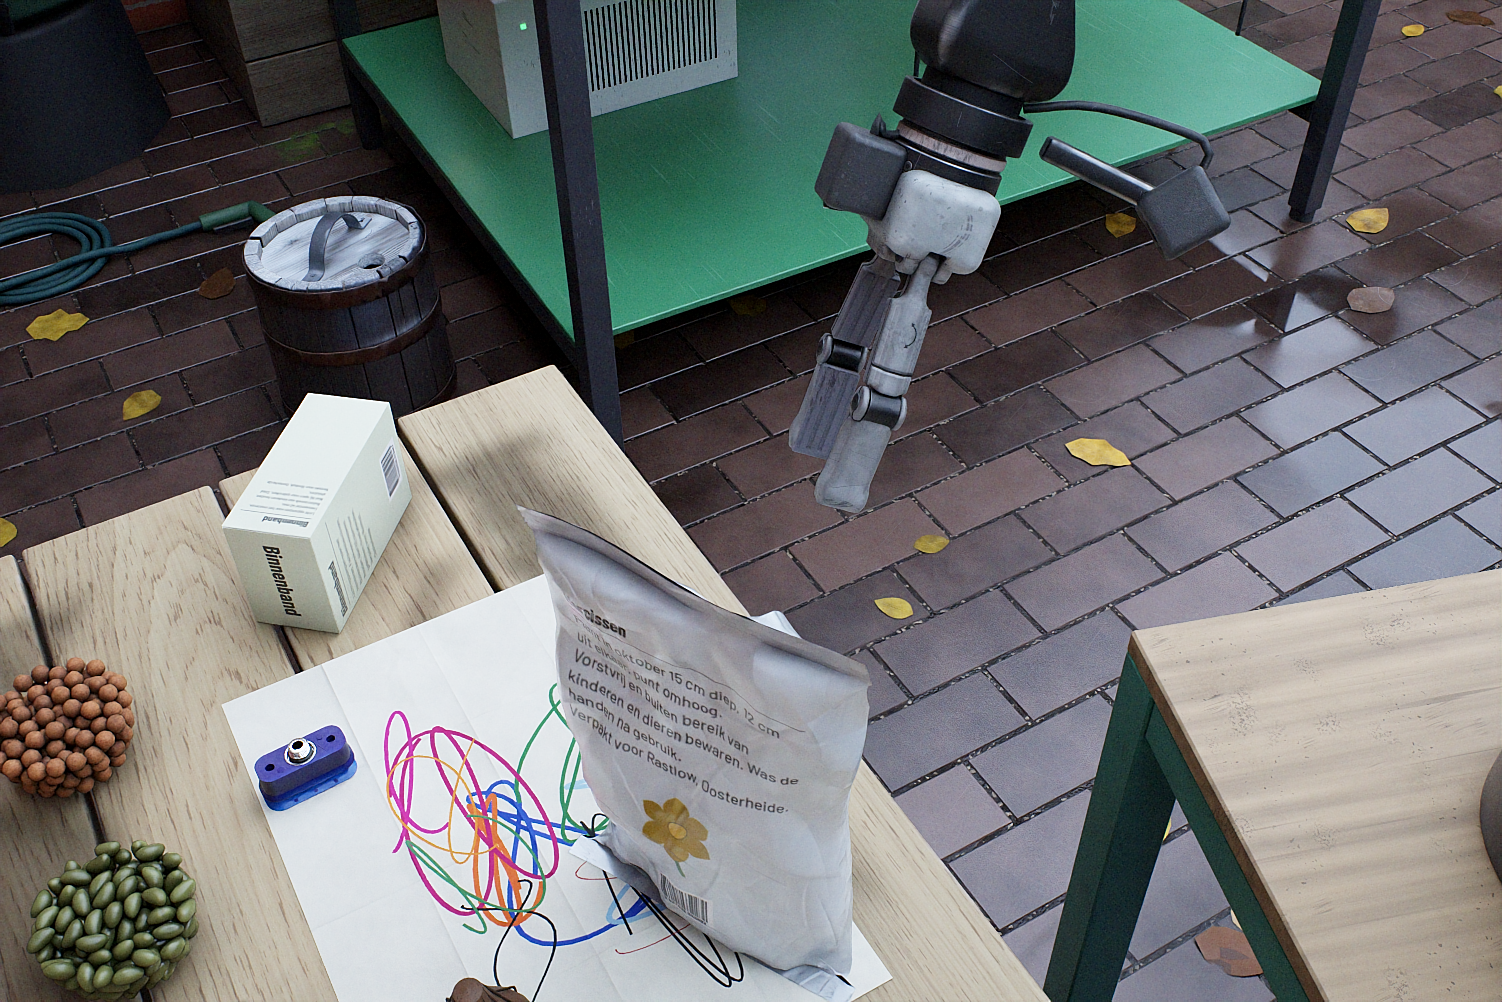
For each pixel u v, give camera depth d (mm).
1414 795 720
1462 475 2105
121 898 621
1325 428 2185
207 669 758
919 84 474
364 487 782
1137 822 873
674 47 2435
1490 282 2447
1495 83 2942
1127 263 2507
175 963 624
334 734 699
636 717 560
